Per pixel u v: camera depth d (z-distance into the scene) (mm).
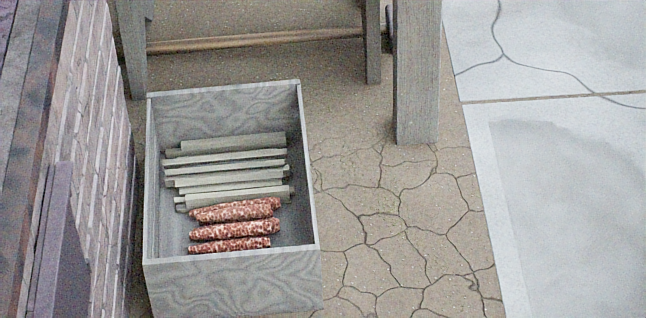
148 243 2183
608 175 2469
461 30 2850
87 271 1747
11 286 1361
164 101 2471
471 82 2707
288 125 2546
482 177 2482
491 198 2436
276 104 2503
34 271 1482
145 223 2199
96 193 1984
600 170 2481
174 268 2131
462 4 2926
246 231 2330
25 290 1445
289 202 2442
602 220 2376
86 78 1960
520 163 2507
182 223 2415
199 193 2428
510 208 2413
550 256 2313
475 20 2877
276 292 2199
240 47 2821
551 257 2311
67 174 1607
